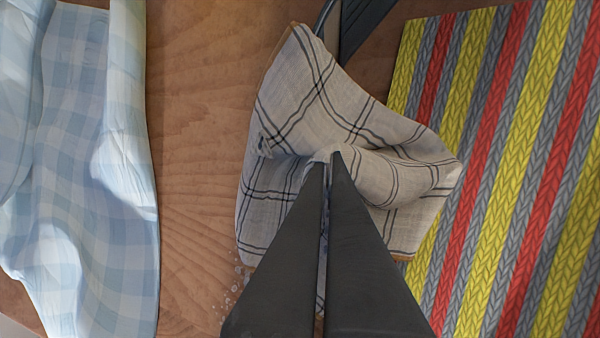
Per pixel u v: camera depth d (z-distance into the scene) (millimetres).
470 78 223
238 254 300
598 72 200
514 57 215
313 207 140
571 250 206
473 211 224
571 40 204
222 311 308
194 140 314
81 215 363
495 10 218
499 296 220
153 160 334
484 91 221
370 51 250
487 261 222
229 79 297
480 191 222
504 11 216
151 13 329
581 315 206
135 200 327
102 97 355
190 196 318
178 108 320
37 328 415
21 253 361
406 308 99
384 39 246
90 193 356
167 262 331
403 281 107
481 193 222
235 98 296
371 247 117
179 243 325
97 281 344
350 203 135
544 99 210
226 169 302
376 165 183
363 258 115
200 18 307
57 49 379
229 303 305
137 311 342
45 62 384
